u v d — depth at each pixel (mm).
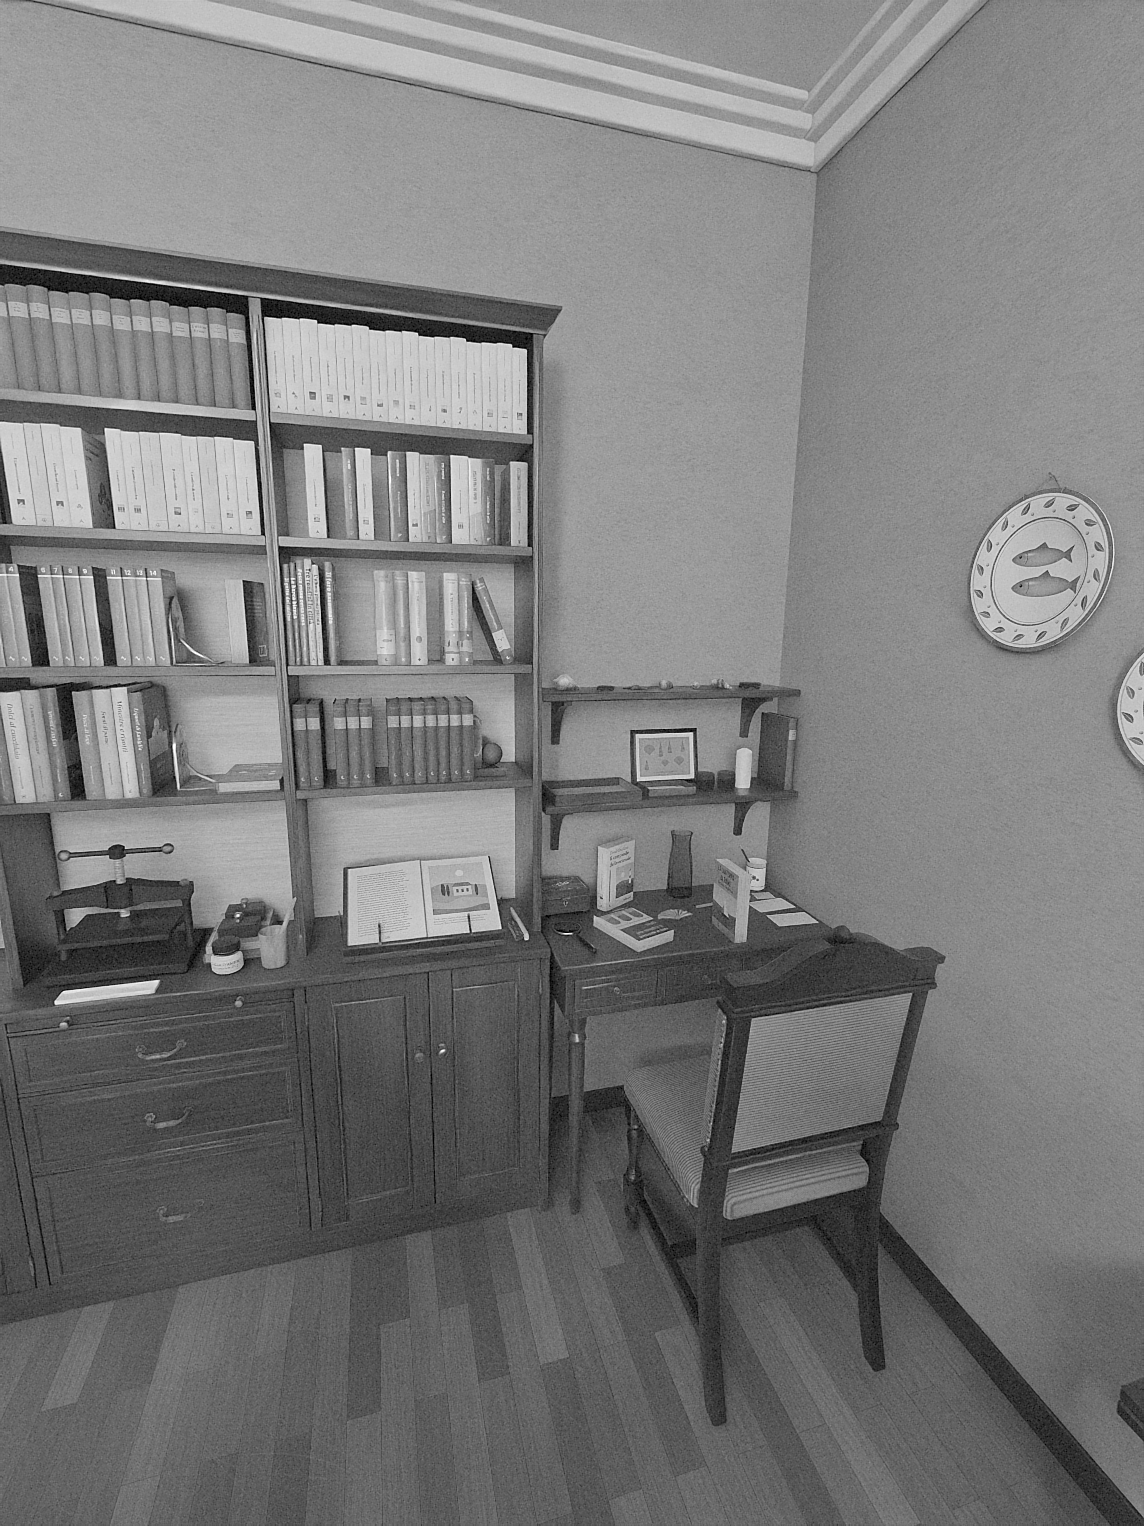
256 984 1555
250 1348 1541
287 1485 1298
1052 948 1325
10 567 1374
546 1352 1541
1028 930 1373
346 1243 1785
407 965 1646
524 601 1752
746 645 2122
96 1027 1490
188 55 1479
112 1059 1512
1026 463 1333
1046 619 1294
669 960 1763
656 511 1960
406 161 1626
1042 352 1292
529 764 1779
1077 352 1229
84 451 1376
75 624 1424
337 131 1578
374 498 1734
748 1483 1310
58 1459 1333
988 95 1377
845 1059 1346
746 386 1959
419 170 1637
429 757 1682
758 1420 1414
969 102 1420
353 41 1530
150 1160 1579
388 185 1626
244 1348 1541
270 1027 1594
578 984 1721
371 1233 1800
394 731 1646
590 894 2069
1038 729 1333
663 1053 2343
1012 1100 1425
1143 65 1107
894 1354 1546
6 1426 1387
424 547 1570
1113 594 1187
